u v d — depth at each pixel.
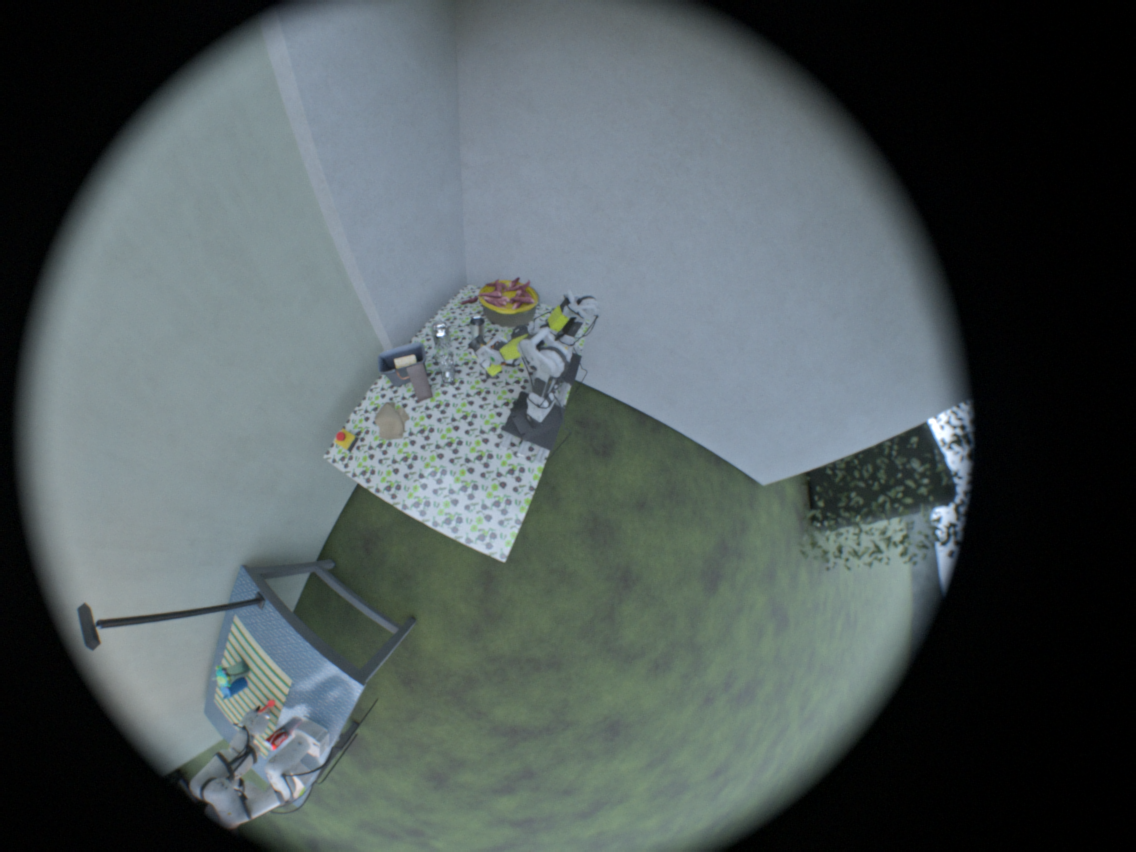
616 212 0.676
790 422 0.832
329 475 1.126
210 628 0.328
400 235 0.740
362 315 0.911
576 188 0.655
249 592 0.486
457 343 1.069
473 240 1.133
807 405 0.655
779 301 0.477
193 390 0.320
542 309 1.217
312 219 0.430
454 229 1.011
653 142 0.316
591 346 1.486
